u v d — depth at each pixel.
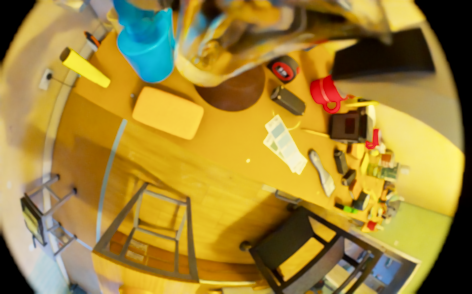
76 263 0.718
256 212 1.229
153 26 0.134
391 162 0.484
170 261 0.926
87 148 0.805
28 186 0.335
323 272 0.728
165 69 0.229
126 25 0.099
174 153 1.005
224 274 1.031
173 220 1.041
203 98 0.284
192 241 0.555
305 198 0.391
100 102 0.228
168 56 0.202
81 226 0.792
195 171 1.056
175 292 0.308
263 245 1.067
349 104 0.399
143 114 0.222
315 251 1.644
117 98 0.240
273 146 0.340
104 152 0.855
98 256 0.235
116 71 0.230
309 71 0.357
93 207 0.839
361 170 0.484
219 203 1.128
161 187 0.999
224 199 1.136
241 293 0.915
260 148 0.332
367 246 0.445
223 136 0.307
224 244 1.182
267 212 1.262
